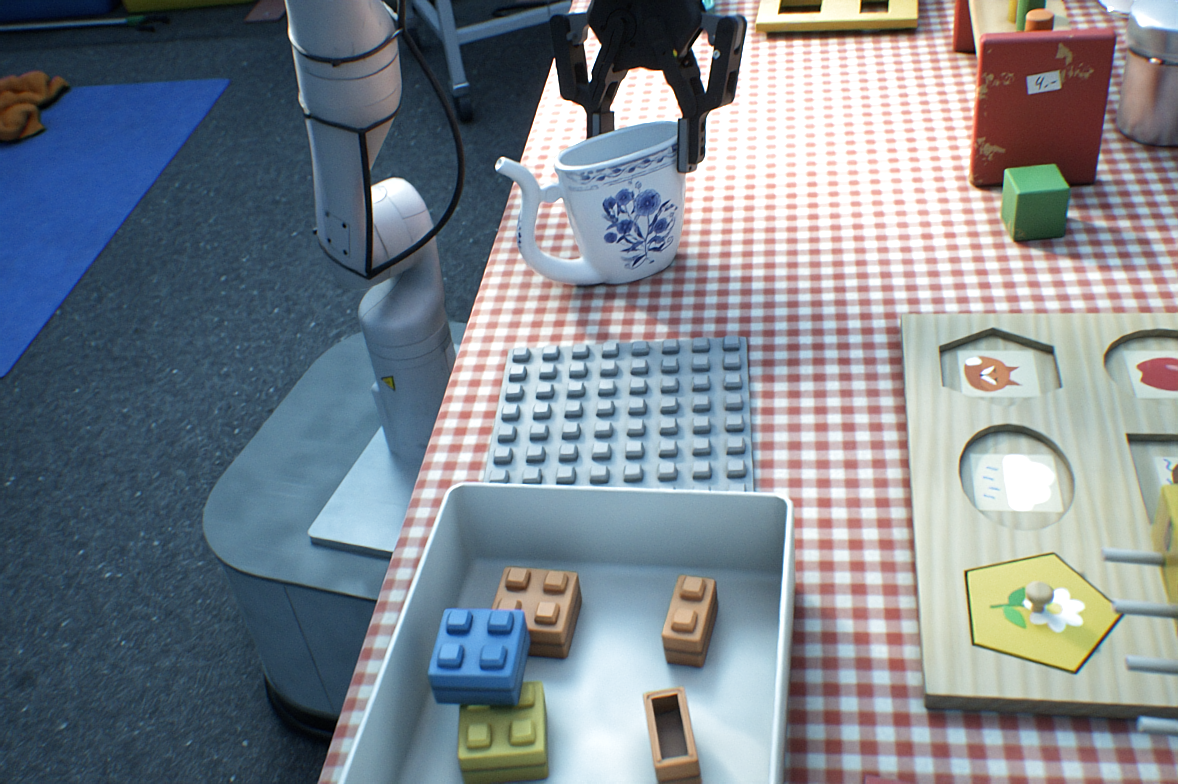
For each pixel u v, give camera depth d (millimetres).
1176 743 559
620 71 868
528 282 913
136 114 3018
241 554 1359
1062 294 828
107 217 2623
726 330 839
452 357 1372
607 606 656
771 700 598
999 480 692
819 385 783
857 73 1116
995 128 910
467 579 680
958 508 671
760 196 970
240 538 1379
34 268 2490
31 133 2982
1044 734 570
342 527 1359
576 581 642
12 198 2743
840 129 1039
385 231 1238
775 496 623
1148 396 731
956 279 854
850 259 888
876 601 642
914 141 1009
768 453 739
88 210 2657
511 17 2709
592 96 865
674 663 619
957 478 689
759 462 734
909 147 1002
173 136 2896
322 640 1373
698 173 1009
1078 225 888
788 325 836
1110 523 650
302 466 1463
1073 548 640
